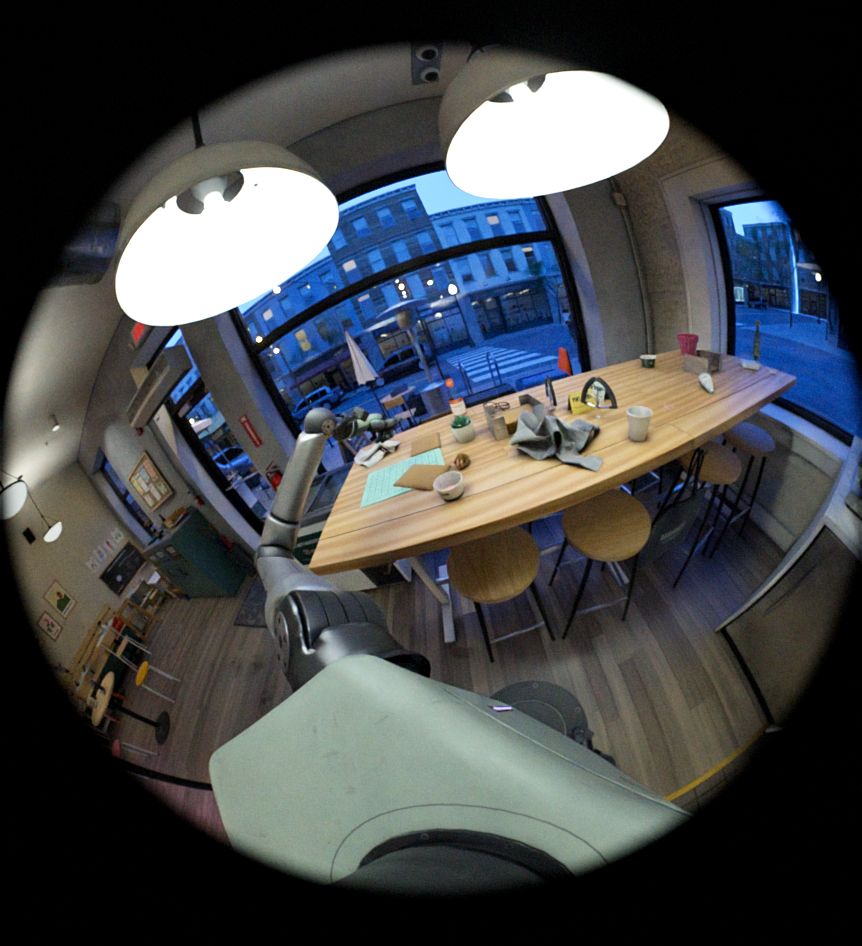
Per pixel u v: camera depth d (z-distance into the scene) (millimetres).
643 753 298
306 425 443
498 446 750
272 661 1271
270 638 1475
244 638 1506
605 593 1049
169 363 965
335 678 86
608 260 1030
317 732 60
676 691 440
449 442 903
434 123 485
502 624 1167
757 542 623
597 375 978
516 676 888
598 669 742
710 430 406
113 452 1440
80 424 1026
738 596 538
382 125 472
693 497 590
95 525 1545
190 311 385
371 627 174
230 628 1638
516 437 638
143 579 2217
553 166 307
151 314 258
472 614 1288
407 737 57
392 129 504
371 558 548
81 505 1306
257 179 217
